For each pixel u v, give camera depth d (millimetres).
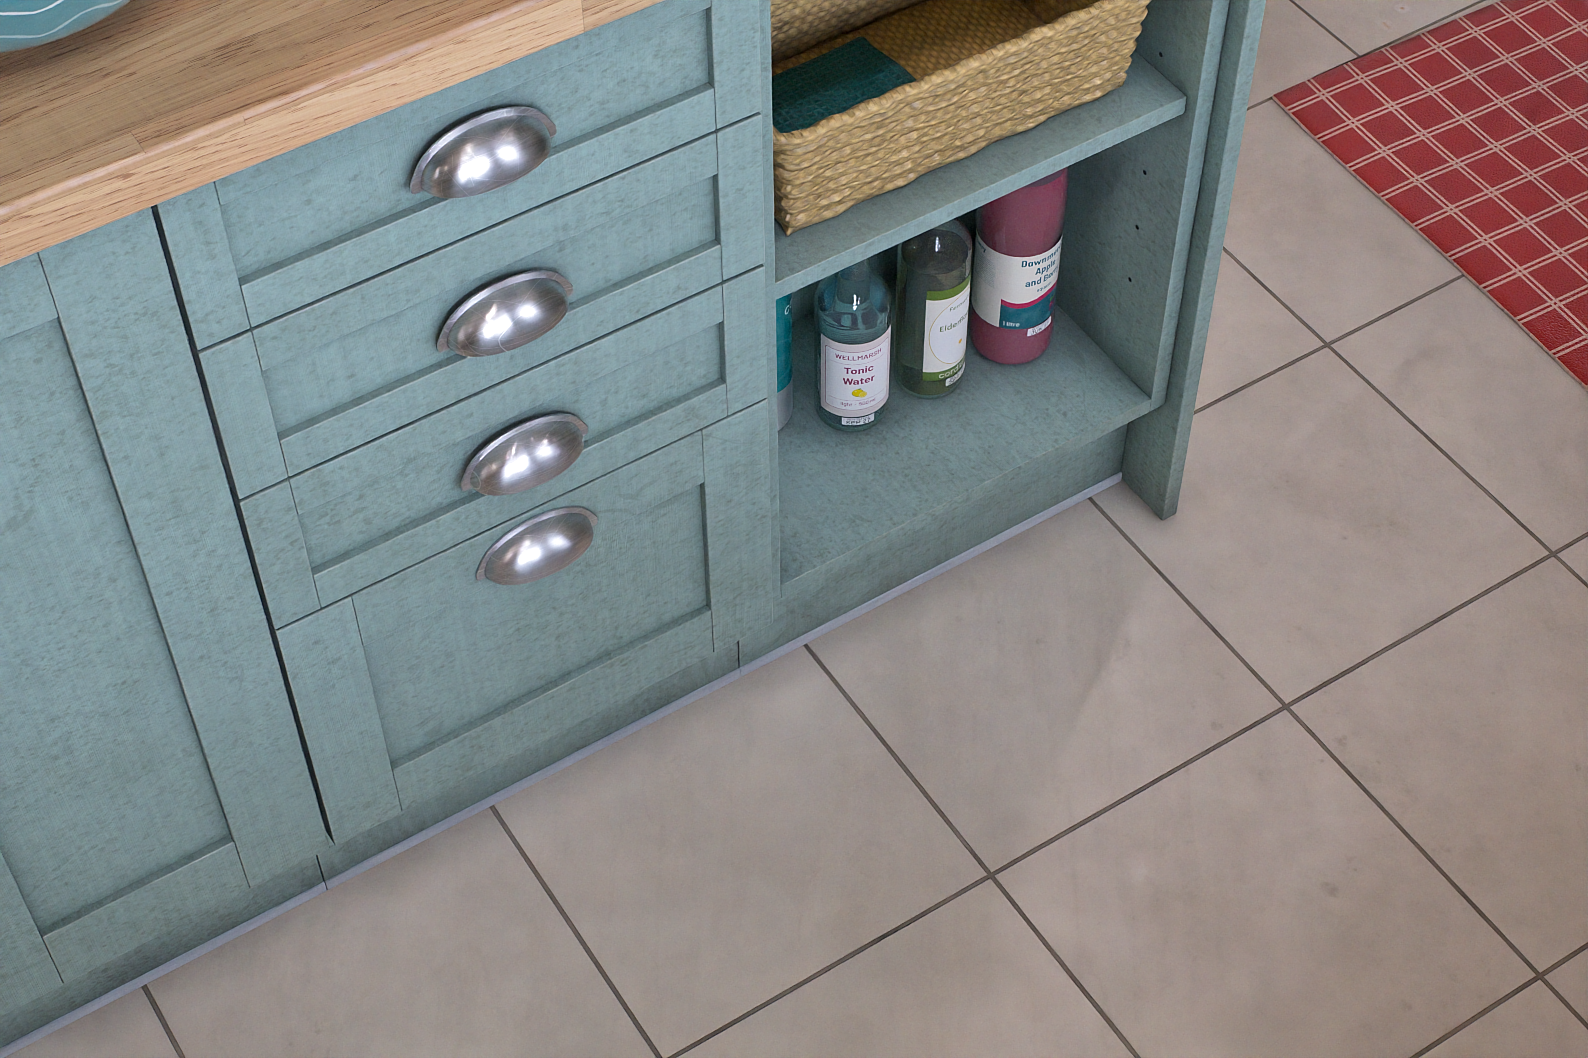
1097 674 2277
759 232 1768
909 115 1858
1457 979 2073
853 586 2285
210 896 1935
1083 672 2279
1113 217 2188
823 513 2183
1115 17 1921
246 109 1409
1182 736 2232
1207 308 2178
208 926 2075
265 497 1665
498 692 1981
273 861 1950
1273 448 2453
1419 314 2571
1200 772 2207
